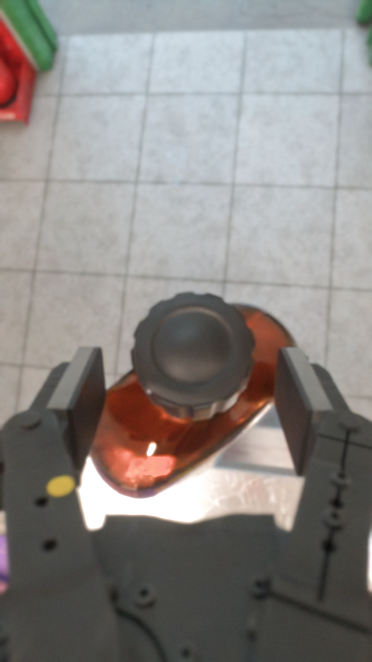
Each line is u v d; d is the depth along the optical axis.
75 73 1.376
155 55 1.343
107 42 1.373
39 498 0.070
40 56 1.327
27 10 1.217
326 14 1.280
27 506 0.068
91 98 1.357
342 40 1.264
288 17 1.296
